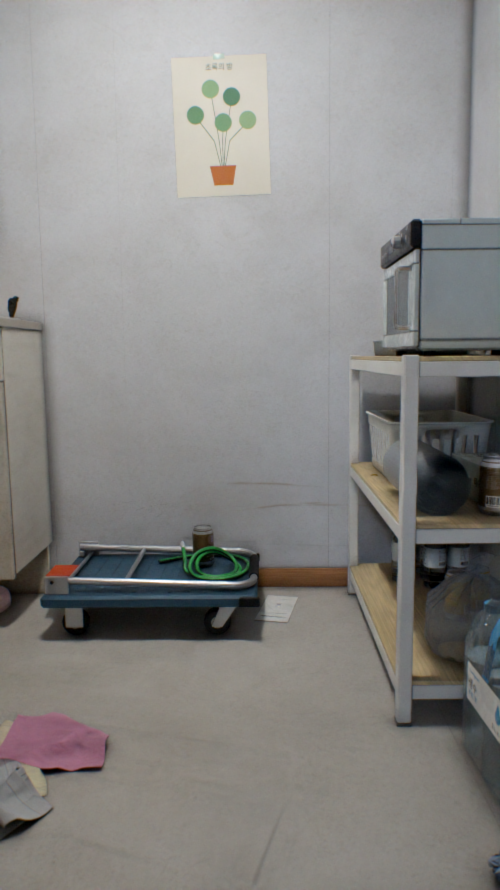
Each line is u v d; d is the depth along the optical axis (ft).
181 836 3.523
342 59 6.609
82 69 6.654
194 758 4.212
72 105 6.702
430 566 6.263
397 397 7.055
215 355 7.021
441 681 4.512
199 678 5.263
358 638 5.970
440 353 5.670
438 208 6.789
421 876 3.228
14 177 6.804
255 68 6.628
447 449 5.592
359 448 7.134
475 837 3.485
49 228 6.868
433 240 4.299
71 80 6.670
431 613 5.693
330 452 7.144
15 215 6.855
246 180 6.775
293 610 6.646
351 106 6.668
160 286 6.933
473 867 3.280
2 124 6.735
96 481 7.221
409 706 4.524
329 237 6.842
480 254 4.307
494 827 3.557
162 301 6.953
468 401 6.847
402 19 6.551
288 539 7.279
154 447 7.162
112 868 3.304
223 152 6.741
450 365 4.217
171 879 3.230
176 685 5.155
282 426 7.113
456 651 4.959
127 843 3.475
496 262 4.312
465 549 6.241
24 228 6.871
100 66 6.648
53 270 6.925
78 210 6.840
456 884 3.175
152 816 3.680
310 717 4.675
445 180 6.751
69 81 6.671
